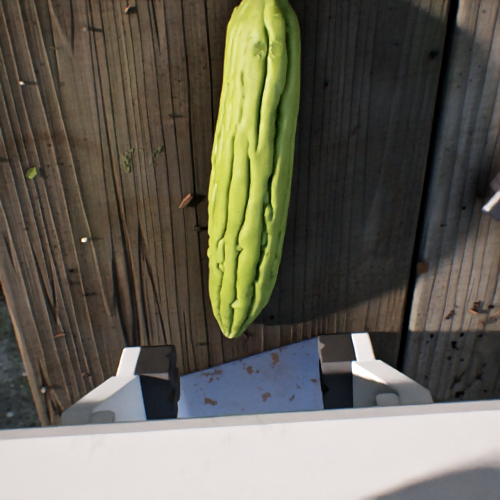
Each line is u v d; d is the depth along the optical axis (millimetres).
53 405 423
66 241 362
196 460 163
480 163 415
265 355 445
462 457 158
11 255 358
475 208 435
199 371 440
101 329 401
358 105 368
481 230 447
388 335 477
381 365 205
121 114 333
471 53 371
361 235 419
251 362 442
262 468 160
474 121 396
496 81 386
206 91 339
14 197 340
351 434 167
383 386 197
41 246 360
